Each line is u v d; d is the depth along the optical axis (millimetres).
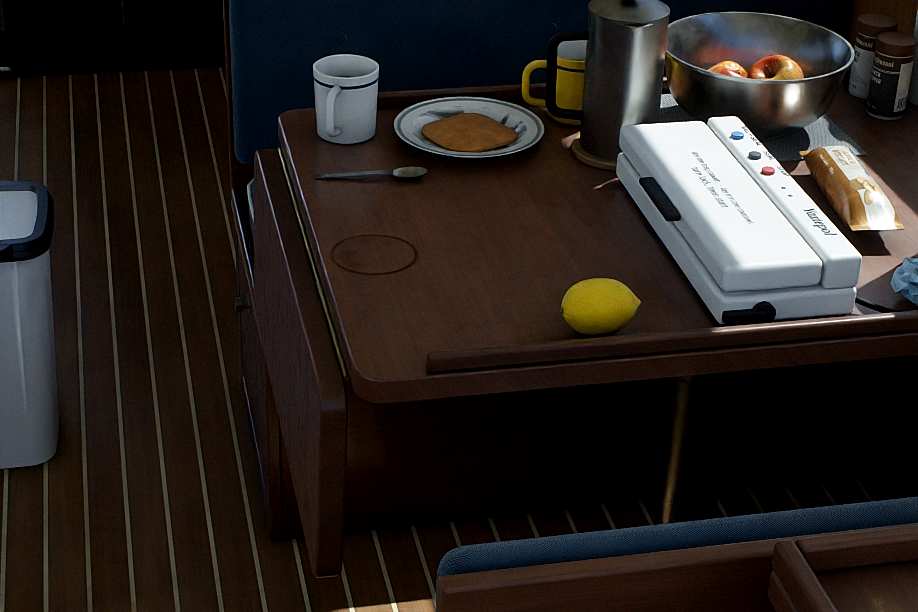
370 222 1916
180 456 2772
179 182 3680
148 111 4016
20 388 2654
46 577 2491
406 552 2568
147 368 3008
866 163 2100
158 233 3466
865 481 2769
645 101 2027
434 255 1851
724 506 2697
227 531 2601
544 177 2035
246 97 2641
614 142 2047
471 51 2683
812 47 2207
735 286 1703
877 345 1728
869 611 1047
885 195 1916
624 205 1975
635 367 1677
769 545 1168
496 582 1124
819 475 2771
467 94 2221
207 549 2560
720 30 2238
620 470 2677
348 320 1721
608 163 2054
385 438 2534
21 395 2660
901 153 2130
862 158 2113
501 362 1645
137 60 4283
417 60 2671
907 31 2611
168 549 2557
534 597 1134
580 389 2566
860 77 2274
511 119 2158
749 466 2730
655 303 1771
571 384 1670
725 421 2137
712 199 1829
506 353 1641
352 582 2502
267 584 2492
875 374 2691
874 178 2062
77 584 2479
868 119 2223
